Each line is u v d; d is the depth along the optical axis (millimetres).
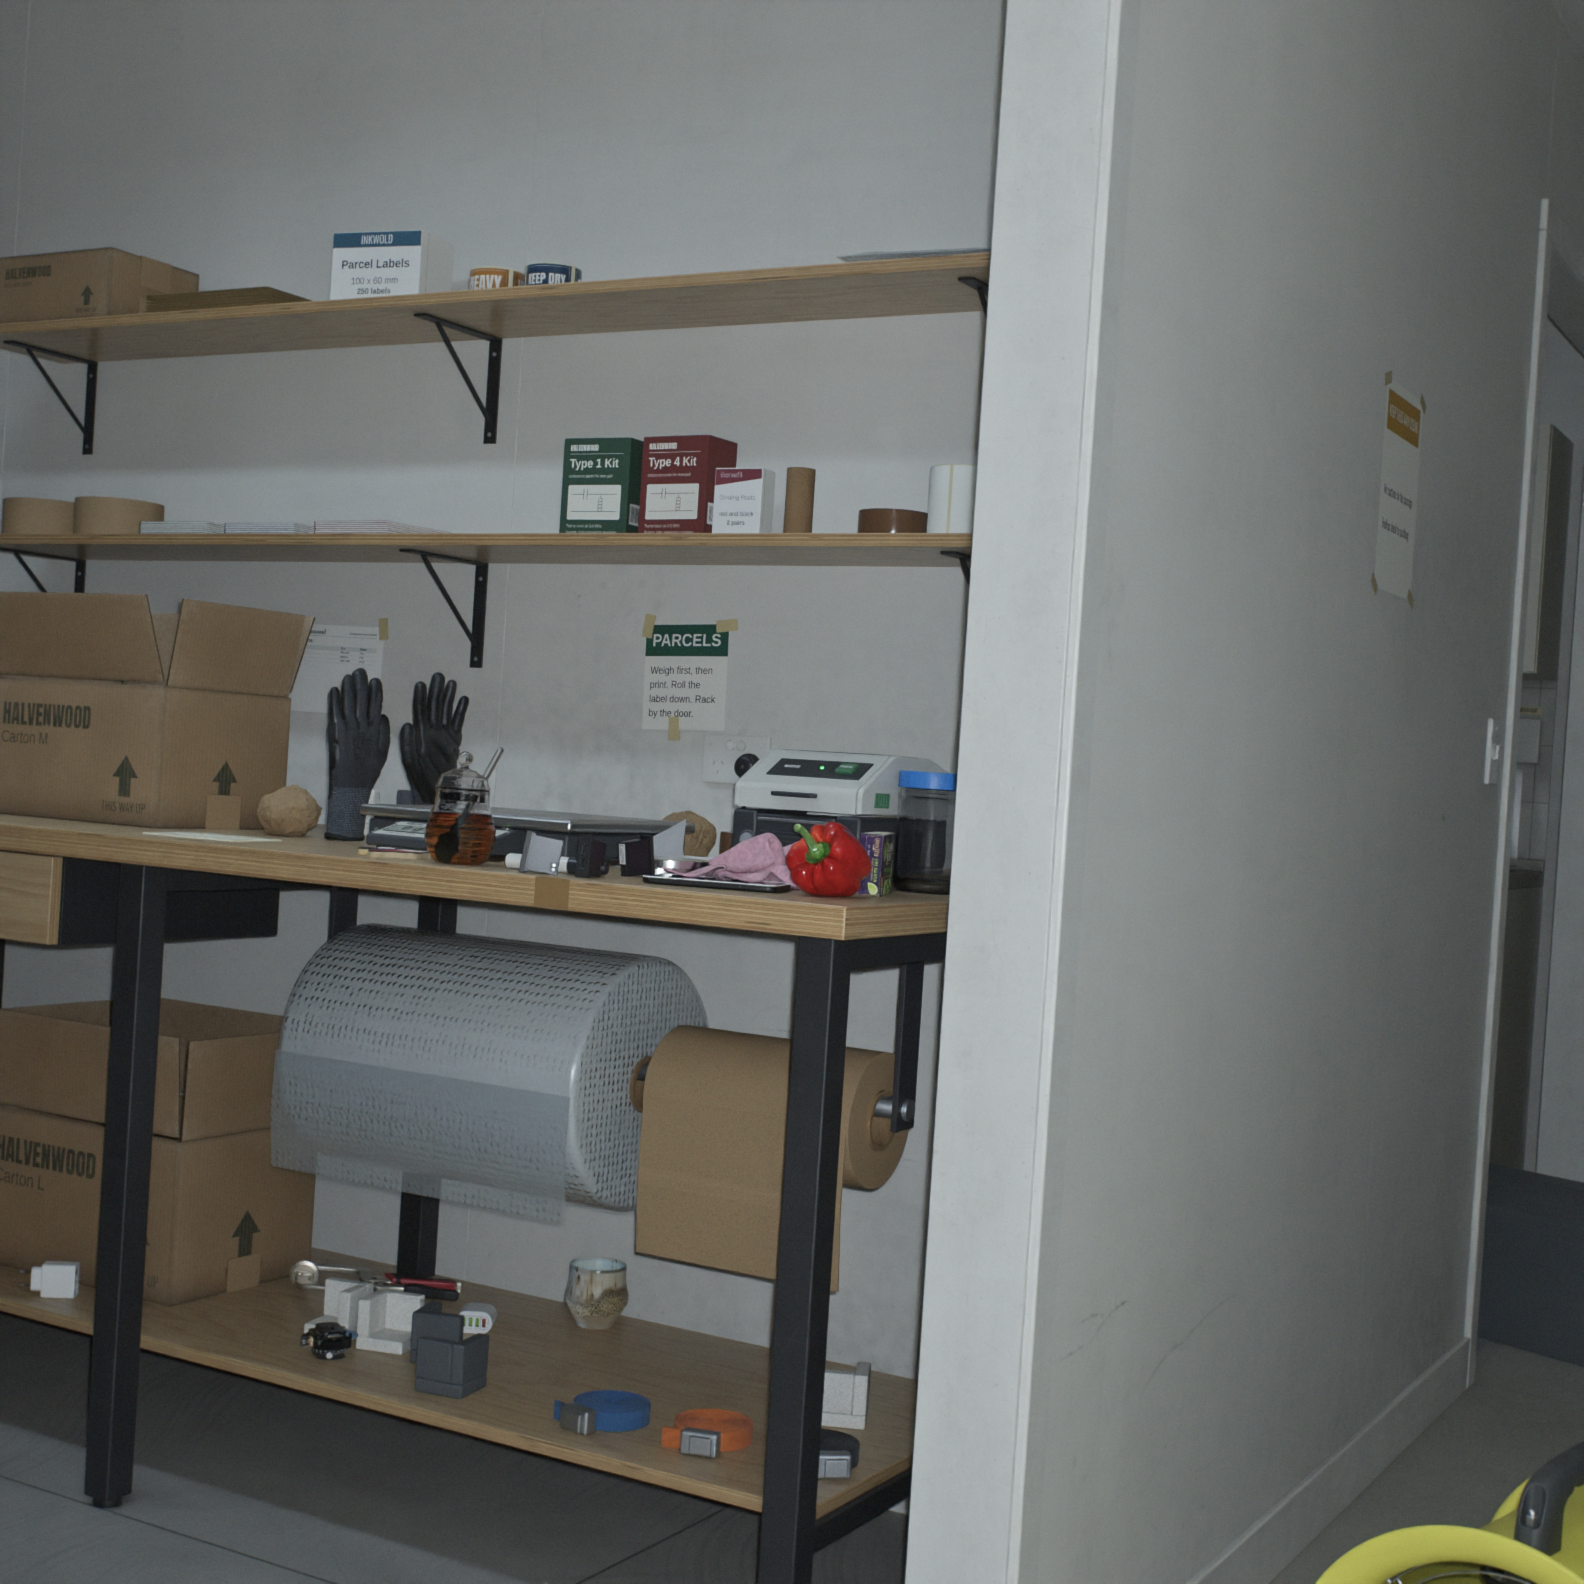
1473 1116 3827
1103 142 2060
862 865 2387
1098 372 2064
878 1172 2663
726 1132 2668
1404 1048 3352
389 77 3557
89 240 3905
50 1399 3294
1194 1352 2547
